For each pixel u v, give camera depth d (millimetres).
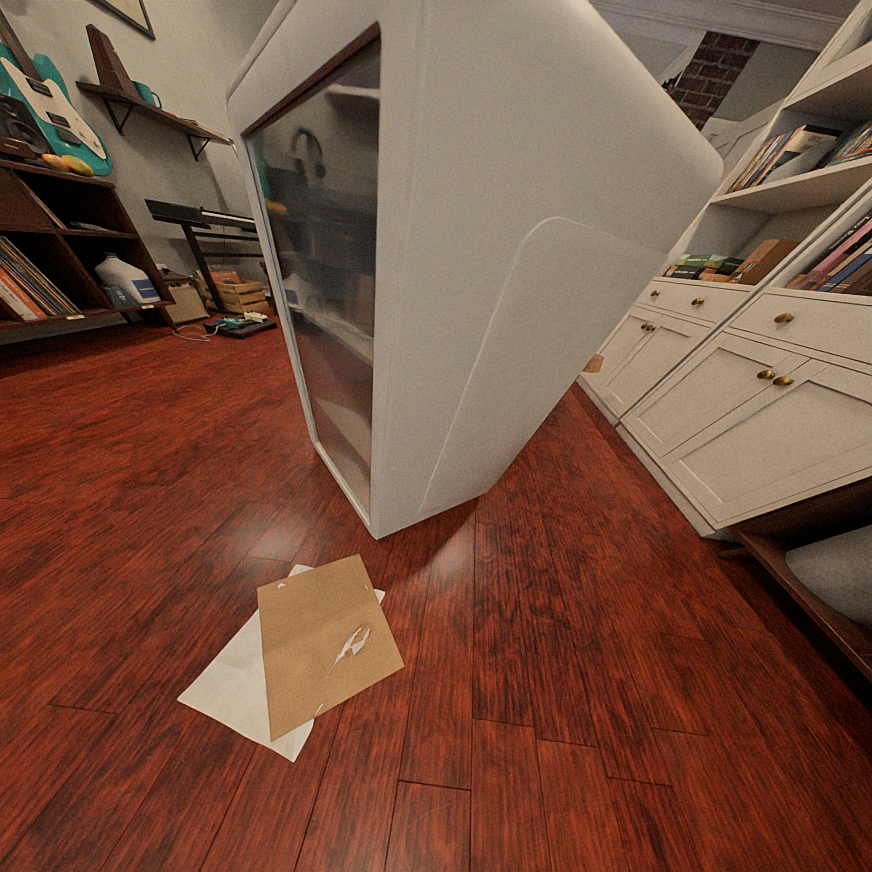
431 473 493
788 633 643
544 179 188
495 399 389
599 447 1233
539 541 757
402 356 247
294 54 196
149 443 850
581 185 205
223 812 343
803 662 594
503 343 299
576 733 450
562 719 461
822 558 608
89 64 1256
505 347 307
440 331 246
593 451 1197
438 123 139
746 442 804
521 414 480
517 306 265
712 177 270
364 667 477
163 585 539
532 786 397
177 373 1233
